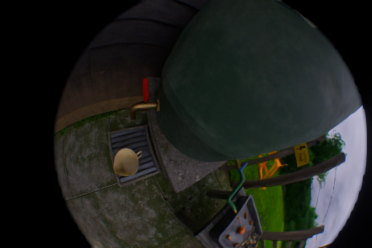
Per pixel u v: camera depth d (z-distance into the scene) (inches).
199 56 3.28
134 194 16.71
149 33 5.35
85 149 7.98
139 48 7.55
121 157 14.02
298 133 3.93
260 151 7.27
